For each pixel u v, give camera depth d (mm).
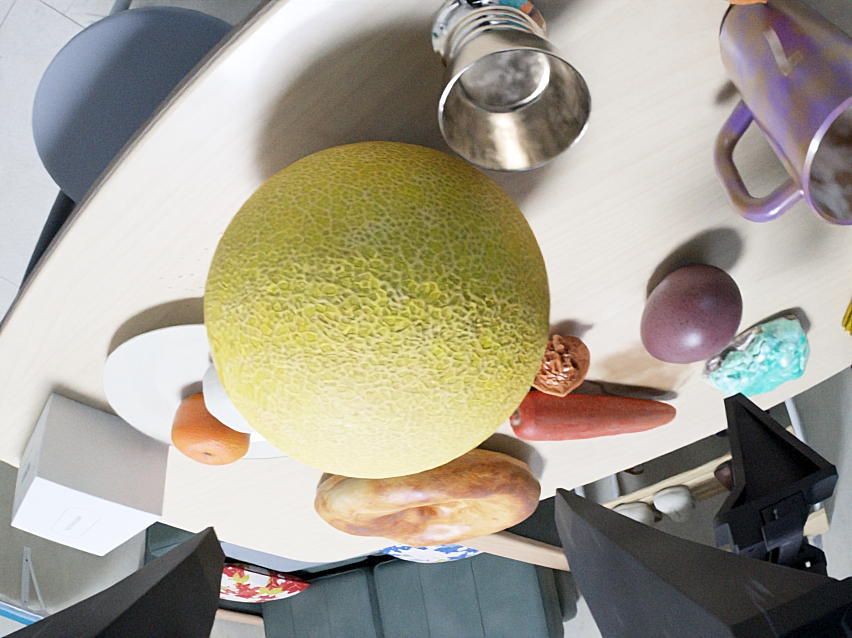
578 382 407
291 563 1938
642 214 336
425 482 528
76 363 421
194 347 406
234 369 225
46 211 1217
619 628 108
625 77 260
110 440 472
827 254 369
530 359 239
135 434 492
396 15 233
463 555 1625
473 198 226
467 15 222
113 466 463
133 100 556
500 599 1634
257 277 212
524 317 229
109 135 586
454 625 1695
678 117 279
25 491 452
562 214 334
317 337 204
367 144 242
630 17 233
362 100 267
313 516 702
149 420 468
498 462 539
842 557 1215
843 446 1359
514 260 226
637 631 99
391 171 221
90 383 444
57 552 1780
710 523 1560
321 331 203
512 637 1570
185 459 561
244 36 235
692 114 277
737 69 223
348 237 205
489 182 246
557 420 464
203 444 428
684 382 499
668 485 1430
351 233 206
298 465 580
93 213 305
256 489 627
